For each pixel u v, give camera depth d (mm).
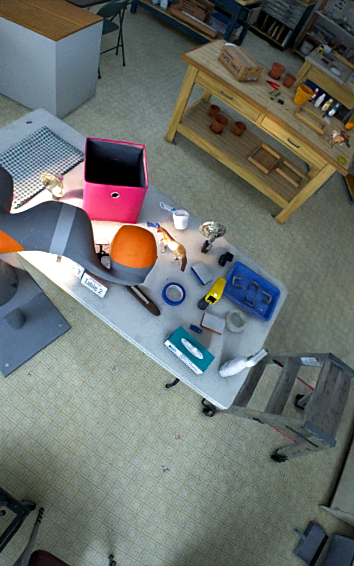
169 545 1542
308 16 4645
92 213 1394
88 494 1549
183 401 1935
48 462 1560
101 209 1374
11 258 1368
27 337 1799
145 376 1932
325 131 2300
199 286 1476
